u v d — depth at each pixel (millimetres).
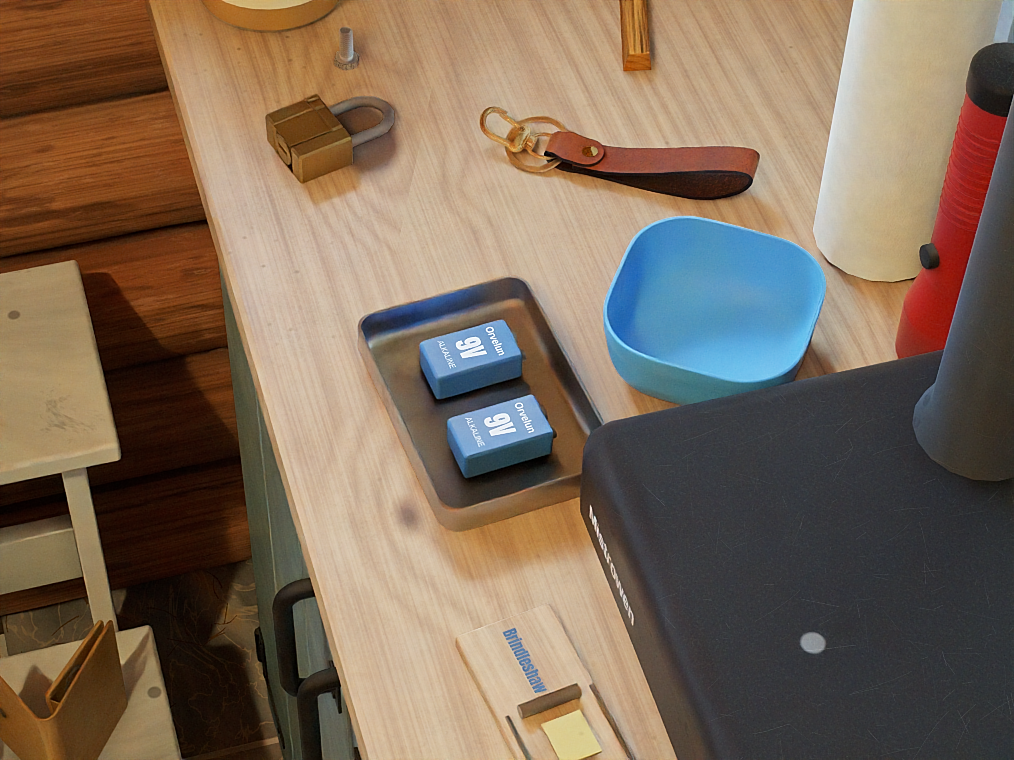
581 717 944
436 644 983
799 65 1240
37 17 1542
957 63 1020
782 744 866
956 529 936
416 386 1078
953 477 955
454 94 1219
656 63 1239
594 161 1172
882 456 961
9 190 1659
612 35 1253
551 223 1155
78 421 1579
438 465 1047
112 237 1773
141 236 1774
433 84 1224
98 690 1646
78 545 1670
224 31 1249
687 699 891
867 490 949
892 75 1029
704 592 913
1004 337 896
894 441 967
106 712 1676
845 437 968
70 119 1652
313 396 1075
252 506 1604
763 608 908
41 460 1557
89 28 1557
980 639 900
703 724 879
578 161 1172
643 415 978
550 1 1272
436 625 990
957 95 1037
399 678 971
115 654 1659
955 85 1031
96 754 1681
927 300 1060
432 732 954
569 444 1056
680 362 1087
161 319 1812
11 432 1571
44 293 1659
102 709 1666
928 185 1080
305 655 1428
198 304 1812
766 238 1089
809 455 961
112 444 1566
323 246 1141
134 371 1883
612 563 962
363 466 1048
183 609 2078
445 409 1069
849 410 978
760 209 1165
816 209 1166
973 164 988
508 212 1160
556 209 1162
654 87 1226
